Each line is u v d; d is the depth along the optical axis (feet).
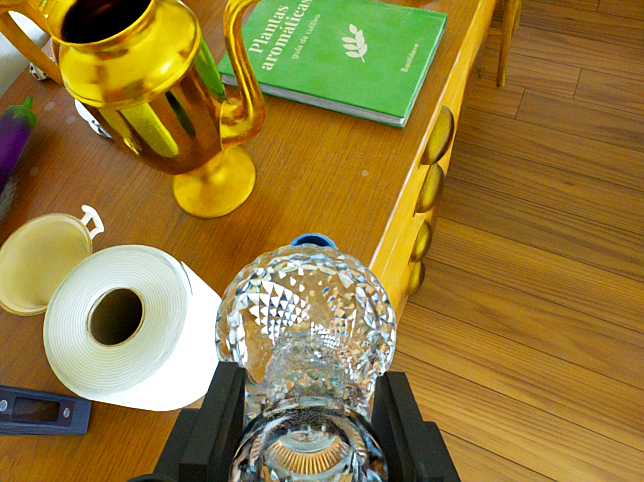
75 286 1.075
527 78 5.243
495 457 3.688
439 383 3.988
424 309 4.281
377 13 1.672
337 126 1.562
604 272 4.196
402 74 1.533
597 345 3.939
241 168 1.506
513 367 3.960
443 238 4.554
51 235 1.371
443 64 1.616
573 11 5.581
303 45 1.652
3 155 1.577
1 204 1.616
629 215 4.392
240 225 1.450
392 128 1.528
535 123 4.973
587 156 4.720
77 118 1.749
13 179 1.663
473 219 4.596
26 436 1.256
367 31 1.639
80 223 1.308
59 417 1.119
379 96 1.506
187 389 1.121
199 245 1.439
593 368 3.867
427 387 3.988
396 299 2.950
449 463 0.321
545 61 5.313
